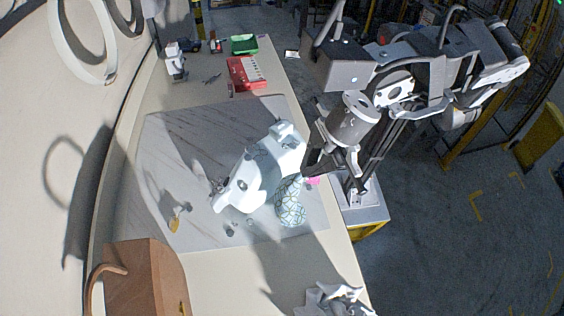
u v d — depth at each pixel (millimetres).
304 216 554
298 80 2352
